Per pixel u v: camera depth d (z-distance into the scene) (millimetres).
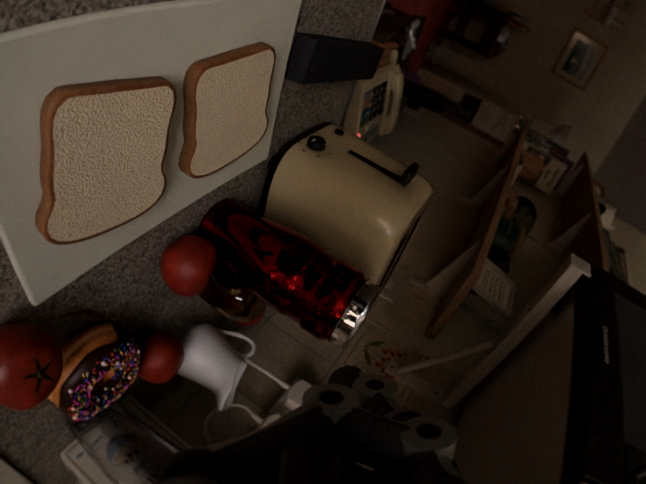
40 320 255
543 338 521
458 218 1273
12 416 254
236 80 315
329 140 524
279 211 505
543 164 1545
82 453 352
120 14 196
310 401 146
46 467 322
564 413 346
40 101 177
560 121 4297
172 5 227
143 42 223
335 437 136
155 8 216
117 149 236
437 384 742
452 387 707
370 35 553
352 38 509
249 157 426
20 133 174
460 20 3886
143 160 264
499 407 519
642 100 3750
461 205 1347
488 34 3830
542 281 1153
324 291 376
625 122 3964
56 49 170
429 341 834
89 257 272
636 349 418
